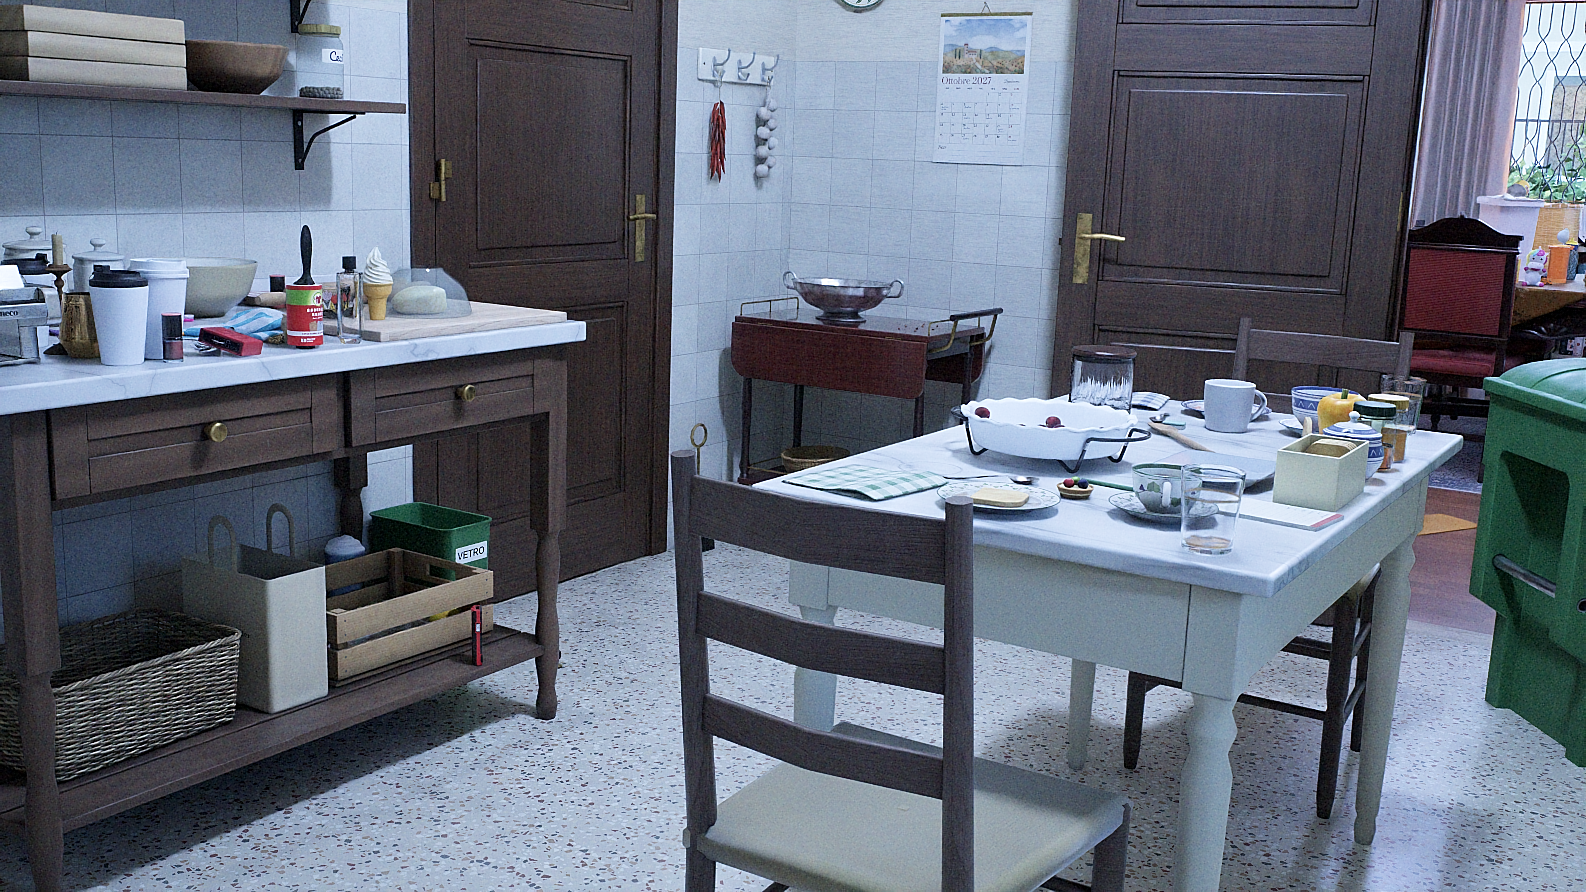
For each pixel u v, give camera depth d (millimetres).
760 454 5110
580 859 2681
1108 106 4125
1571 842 2896
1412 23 3863
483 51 3819
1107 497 2124
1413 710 3573
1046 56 4498
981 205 4680
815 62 4922
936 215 4768
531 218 4035
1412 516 2666
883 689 3583
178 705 2672
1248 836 2871
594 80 4168
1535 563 3511
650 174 4418
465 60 3755
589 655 3744
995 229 4667
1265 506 2075
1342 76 3937
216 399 2470
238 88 3005
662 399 4591
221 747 2677
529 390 3092
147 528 3188
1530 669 3520
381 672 3078
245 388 2514
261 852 2663
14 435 2201
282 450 2595
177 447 2422
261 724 2786
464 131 3784
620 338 4427
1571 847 2875
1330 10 3927
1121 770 3159
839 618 4113
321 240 3463
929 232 4790
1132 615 1893
